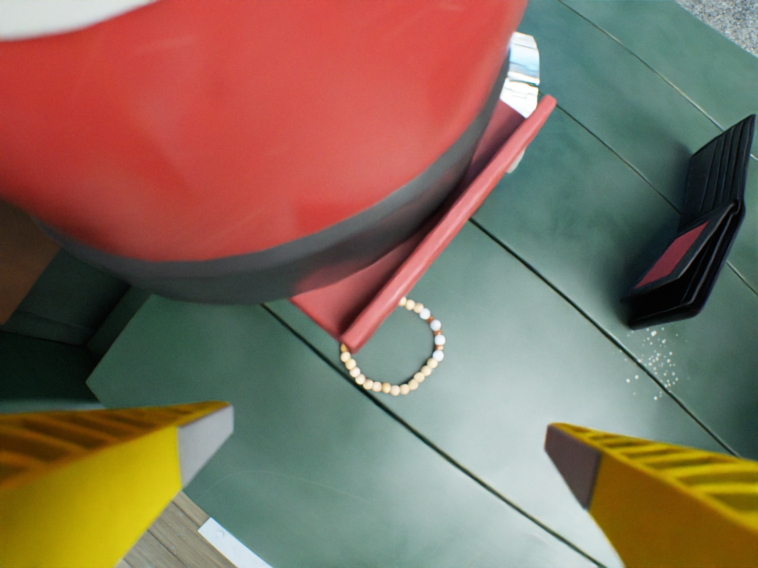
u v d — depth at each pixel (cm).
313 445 25.1
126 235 6.5
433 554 23.7
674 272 22.2
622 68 33.0
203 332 26.4
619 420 26.0
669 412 26.2
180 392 25.4
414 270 10.2
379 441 25.3
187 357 25.9
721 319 27.9
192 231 6.7
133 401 25.1
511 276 28.0
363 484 24.7
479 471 25.1
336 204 7.6
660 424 26.0
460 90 6.6
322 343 26.6
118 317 33.1
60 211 5.5
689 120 32.2
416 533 24.0
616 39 33.9
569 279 28.1
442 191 10.3
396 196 8.6
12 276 19.5
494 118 12.8
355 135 5.7
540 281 28.0
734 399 26.4
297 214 7.2
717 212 23.7
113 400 25.0
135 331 26.1
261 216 6.8
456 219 10.5
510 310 27.5
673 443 25.6
